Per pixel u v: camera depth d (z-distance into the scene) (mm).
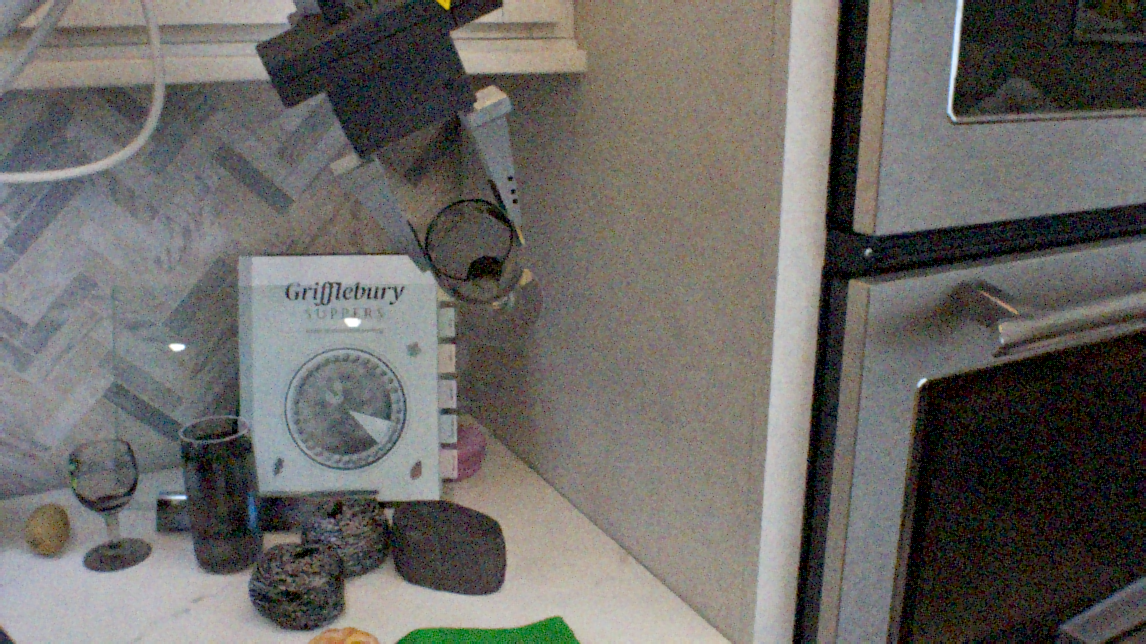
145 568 903
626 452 918
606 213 890
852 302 678
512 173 608
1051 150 718
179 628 811
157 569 902
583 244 938
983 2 657
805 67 649
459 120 1175
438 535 851
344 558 866
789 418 726
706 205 749
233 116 1050
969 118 666
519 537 966
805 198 678
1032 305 754
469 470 1093
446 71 552
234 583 880
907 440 722
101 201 1008
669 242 802
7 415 1016
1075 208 750
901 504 739
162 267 1054
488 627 817
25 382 1016
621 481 935
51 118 965
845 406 699
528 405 1111
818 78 657
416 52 542
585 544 952
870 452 706
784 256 682
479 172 1146
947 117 656
